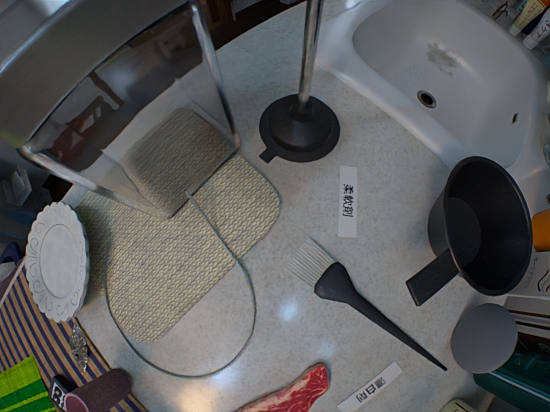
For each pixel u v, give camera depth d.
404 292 0.183
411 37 0.429
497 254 0.163
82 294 0.156
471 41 0.355
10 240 0.591
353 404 0.158
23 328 0.168
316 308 0.182
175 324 0.179
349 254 0.193
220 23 1.343
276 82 0.238
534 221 0.178
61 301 0.163
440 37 0.403
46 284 0.170
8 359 0.155
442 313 0.176
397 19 0.348
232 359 0.172
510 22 0.318
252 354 0.173
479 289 0.129
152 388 0.163
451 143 0.209
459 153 0.206
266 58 0.249
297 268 0.186
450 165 0.207
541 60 0.284
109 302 0.179
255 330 0.179
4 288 0.460
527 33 0.300
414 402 0.155
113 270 0.187
